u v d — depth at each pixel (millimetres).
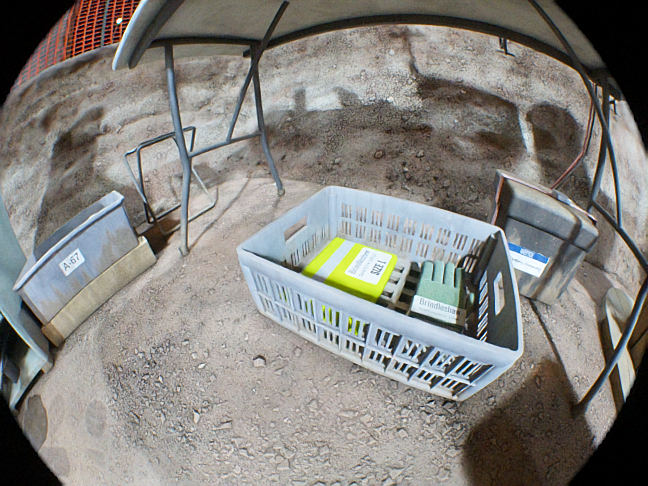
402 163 854
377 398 282
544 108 446
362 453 209
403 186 843
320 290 263
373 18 343
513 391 215
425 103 766
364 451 211
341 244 550
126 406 229
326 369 335
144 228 859
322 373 329
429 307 337
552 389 169
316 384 313
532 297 354
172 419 238
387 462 189
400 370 285
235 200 975
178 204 1004
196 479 155
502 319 222
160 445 188
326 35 890
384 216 501
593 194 185
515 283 224
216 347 374
